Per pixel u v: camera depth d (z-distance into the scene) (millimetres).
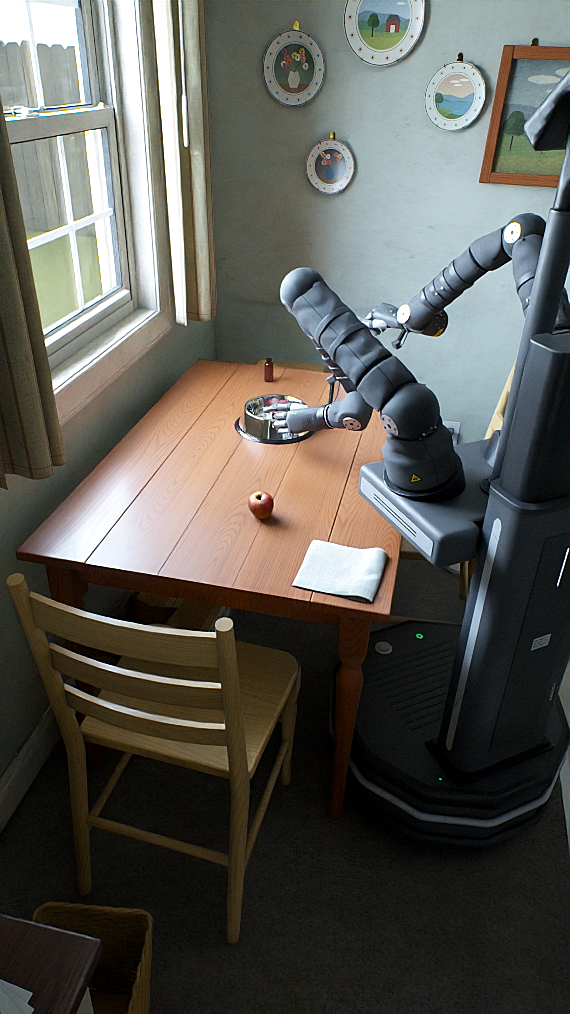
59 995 816
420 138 2417
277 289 2787
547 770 1681
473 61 2280
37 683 1876
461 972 1547
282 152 2534
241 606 1535
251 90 2458
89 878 1643
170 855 1742
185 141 2012
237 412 2144
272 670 1658
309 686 2214
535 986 1531
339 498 1742
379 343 1412
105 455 2076
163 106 1986
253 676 1641
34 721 1892
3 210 1190
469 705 1543
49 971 836
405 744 1727
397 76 2344
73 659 1259
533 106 2298
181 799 1870
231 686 1165
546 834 1823
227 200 2659
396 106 2386
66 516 1639
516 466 1272
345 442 1998
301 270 1479
